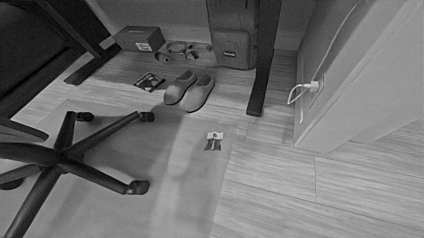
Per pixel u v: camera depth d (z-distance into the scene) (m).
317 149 0.552
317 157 0.562
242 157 0.578
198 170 0.557
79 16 1.030
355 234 0.428
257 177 0.532
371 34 0.221
